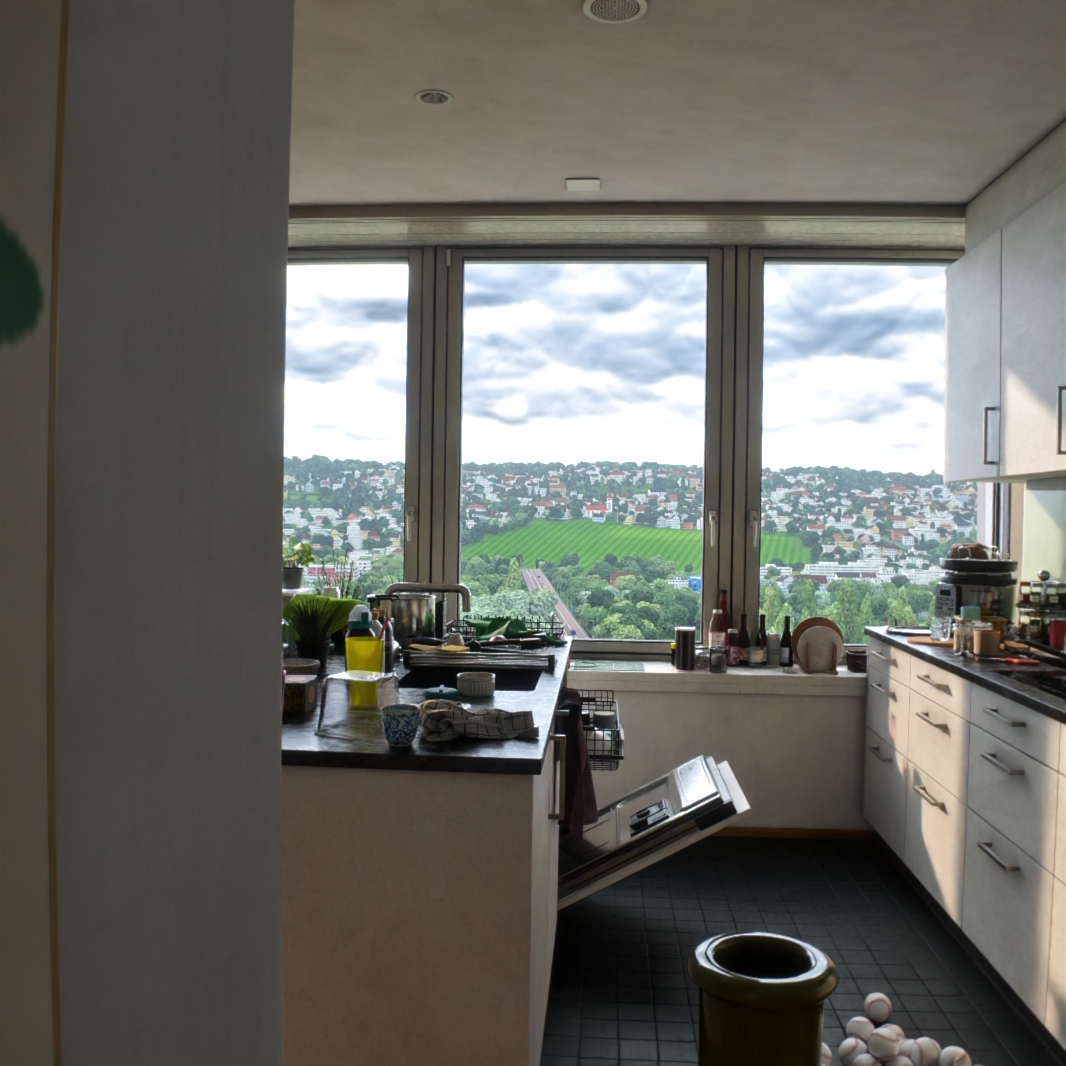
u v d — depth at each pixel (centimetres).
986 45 258.4
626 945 310.2
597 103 305.0
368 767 183.5
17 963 17.0
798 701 417.9
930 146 332.5
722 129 323.6
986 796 281.0
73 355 20.3
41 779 17.8
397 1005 185.3
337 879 185.7
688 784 328.9
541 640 337.7
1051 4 235.3
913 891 356.5
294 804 186.1
